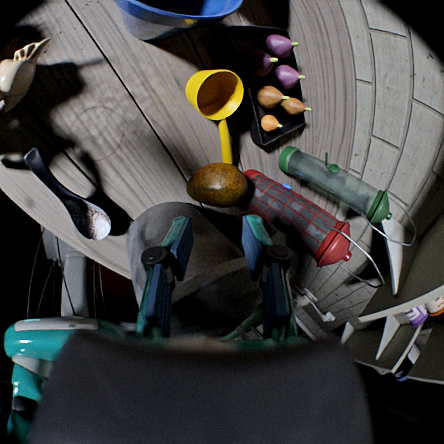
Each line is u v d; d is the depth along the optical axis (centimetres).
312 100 22.3
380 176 22.0
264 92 18.6
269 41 12.4
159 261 7.6
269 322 5.4
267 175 35.6
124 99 13.7
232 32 11.4
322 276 78.5
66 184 15.6
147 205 25.0
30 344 16.1
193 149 23.3
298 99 23.3
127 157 18.8
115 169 18.8
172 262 9.5
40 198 13.9
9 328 14.6
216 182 21.6
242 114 23.1
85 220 19.5
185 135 21.2
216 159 26.5
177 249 8.6
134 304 177.2
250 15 9.2
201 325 13.8
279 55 14.5
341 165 28.2
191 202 29.4
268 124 23.5
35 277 84.0
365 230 35.2
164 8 5.6
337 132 23.2
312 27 7.6
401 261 18.7
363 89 12.6
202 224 22.5
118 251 26.7
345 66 10.5
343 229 17.4
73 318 29.8
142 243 20.2
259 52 12.8
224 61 15.4
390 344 26.7
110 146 16.6
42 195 13.9
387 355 23.7
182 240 9.6
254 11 8.5
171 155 22.2
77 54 6.0
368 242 36.0
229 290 13.8
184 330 13.1
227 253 18.0
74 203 16.9
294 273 118.8
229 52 13.4
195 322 13.1
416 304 9.9
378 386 46.6
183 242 9.7
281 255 7.4
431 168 8.5
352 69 10.0
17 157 8.8
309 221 21.0
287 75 16.9
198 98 17.8
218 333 16.2
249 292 15.5
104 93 11.8
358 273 47.4
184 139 21.6
